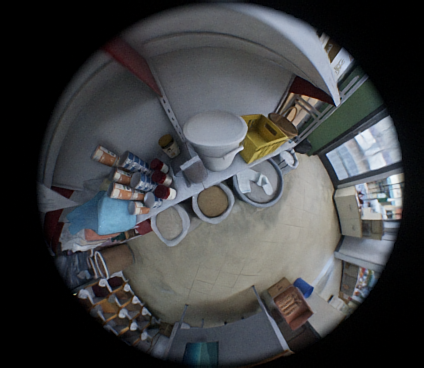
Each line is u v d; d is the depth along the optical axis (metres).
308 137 0.869
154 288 0.449
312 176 0.947
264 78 0.201
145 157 0.386
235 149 0.250
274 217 0.792
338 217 0.681
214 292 0.519
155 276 0.530
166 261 0.627
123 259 0.405
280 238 0.719
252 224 0.778
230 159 0.328
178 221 0.404
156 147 0.384
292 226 0.750
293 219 0.774
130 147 0.263
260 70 0.157
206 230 0.762
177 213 0.418
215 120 0.223
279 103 0.389
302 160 1.025
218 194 0.487
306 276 0.467
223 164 0.338
